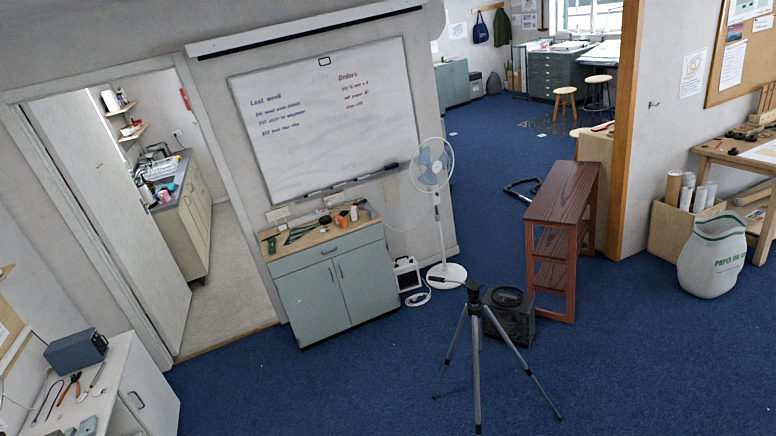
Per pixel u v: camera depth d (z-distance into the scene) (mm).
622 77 2489
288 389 2606
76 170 2485
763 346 2207
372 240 2676
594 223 3036
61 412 1849
